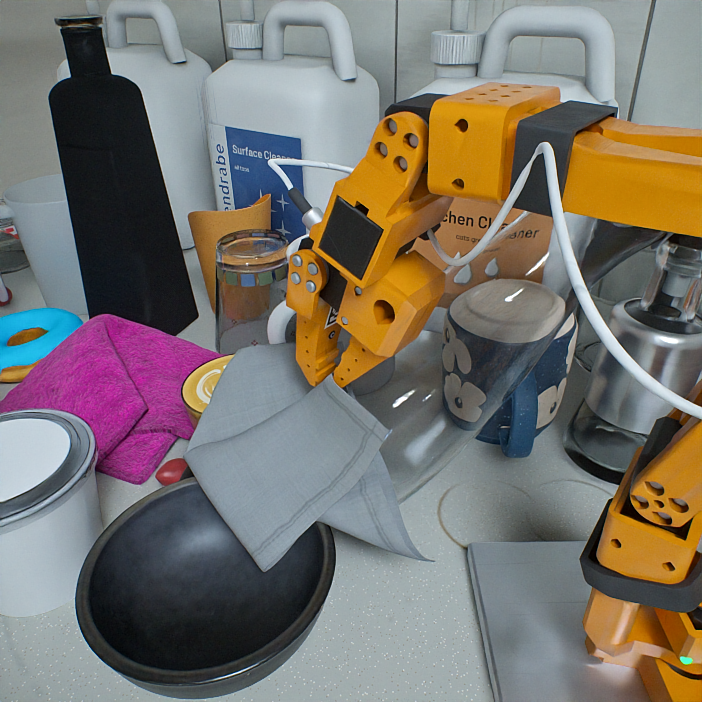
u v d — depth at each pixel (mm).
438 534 404
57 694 320
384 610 358
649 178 189
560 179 203
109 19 731
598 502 426
